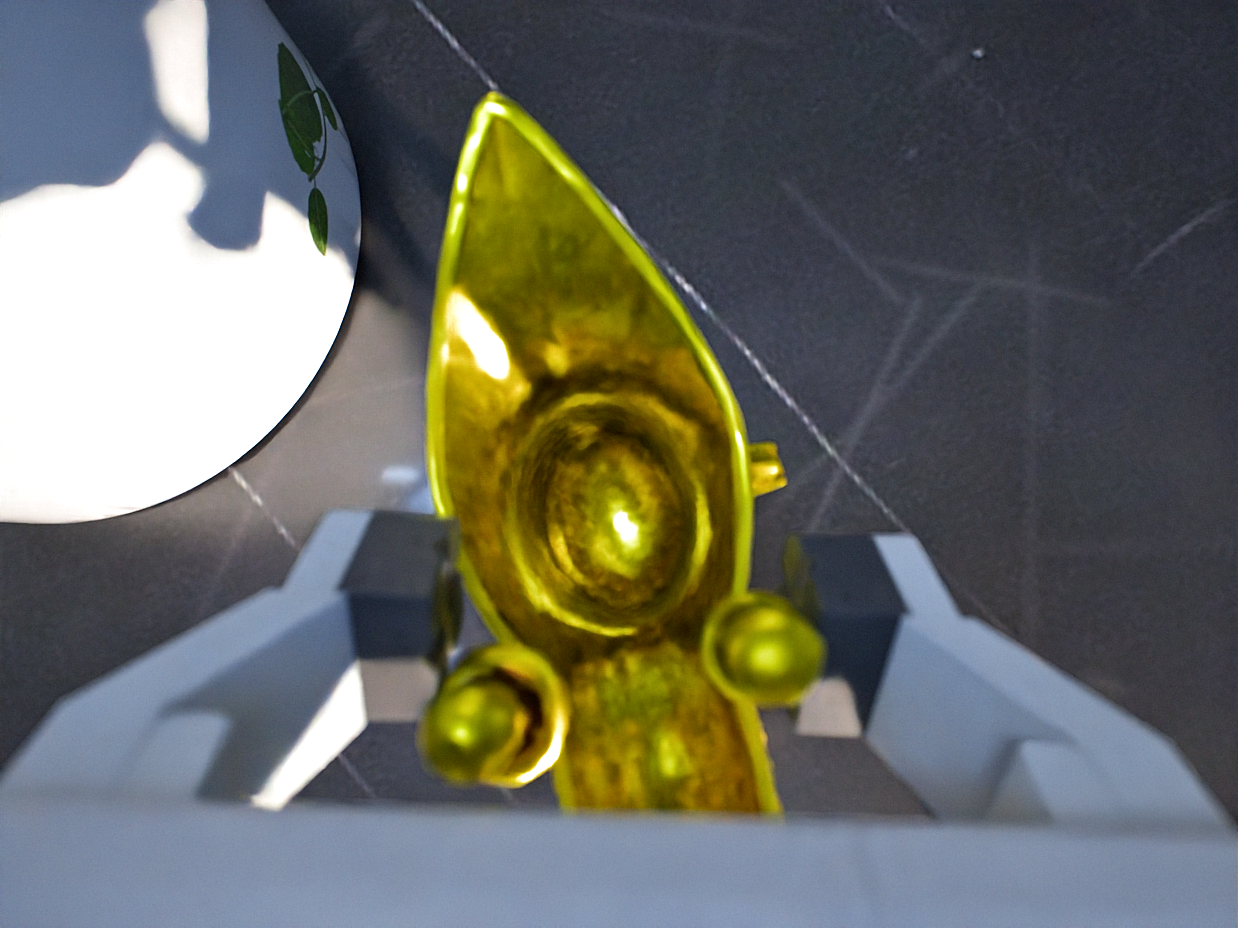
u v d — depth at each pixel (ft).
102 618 0.772
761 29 0.824
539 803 0.744
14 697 0.766
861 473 0.771
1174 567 0.755
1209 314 0.781
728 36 0.824
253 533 0.778
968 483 0.768
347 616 0.261
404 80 0.826
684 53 0.823
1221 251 0.787
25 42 0.380
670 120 0.815
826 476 0.772
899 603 0.274
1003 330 0.783
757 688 0.227
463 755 0.225
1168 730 0.739
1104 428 0.771
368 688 0.280
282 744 0.251
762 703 0.229
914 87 0.813
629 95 0.819
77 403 0.536
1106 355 0.778
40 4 0.383
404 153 0.818
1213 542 0.757
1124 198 0.795
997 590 0.756
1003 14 0.819
